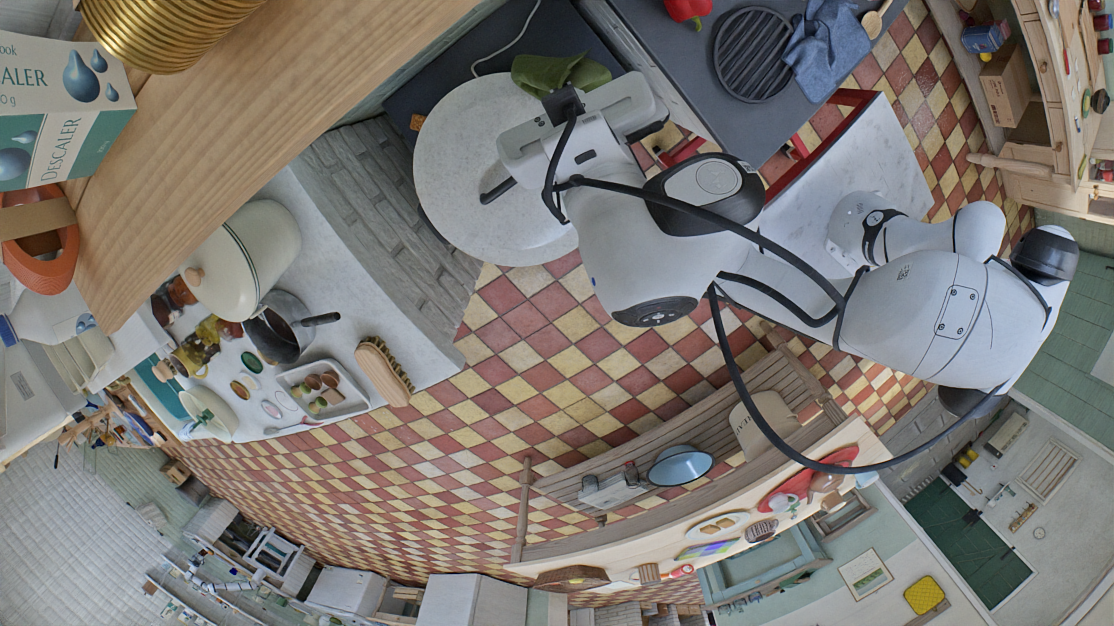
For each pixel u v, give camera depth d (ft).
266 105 0.480
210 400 1.782
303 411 1.849
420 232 2.972
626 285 0.905
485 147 2.175
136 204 0.464
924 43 5.074
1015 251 0.622
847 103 2.800
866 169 2.375
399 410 4.617
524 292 4.843
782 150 4.896
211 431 1.651
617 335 4.760
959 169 4.853
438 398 4.656
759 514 2.039
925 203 2.330
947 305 0.533
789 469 2.144
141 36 0.308
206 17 0.350
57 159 0.337
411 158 3.809
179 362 1.751
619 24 2.790
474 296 4.840
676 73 2.298
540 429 4.585
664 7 2.333
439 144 2.201
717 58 2.244
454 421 4.602
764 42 2.307
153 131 0.477
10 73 0.218
